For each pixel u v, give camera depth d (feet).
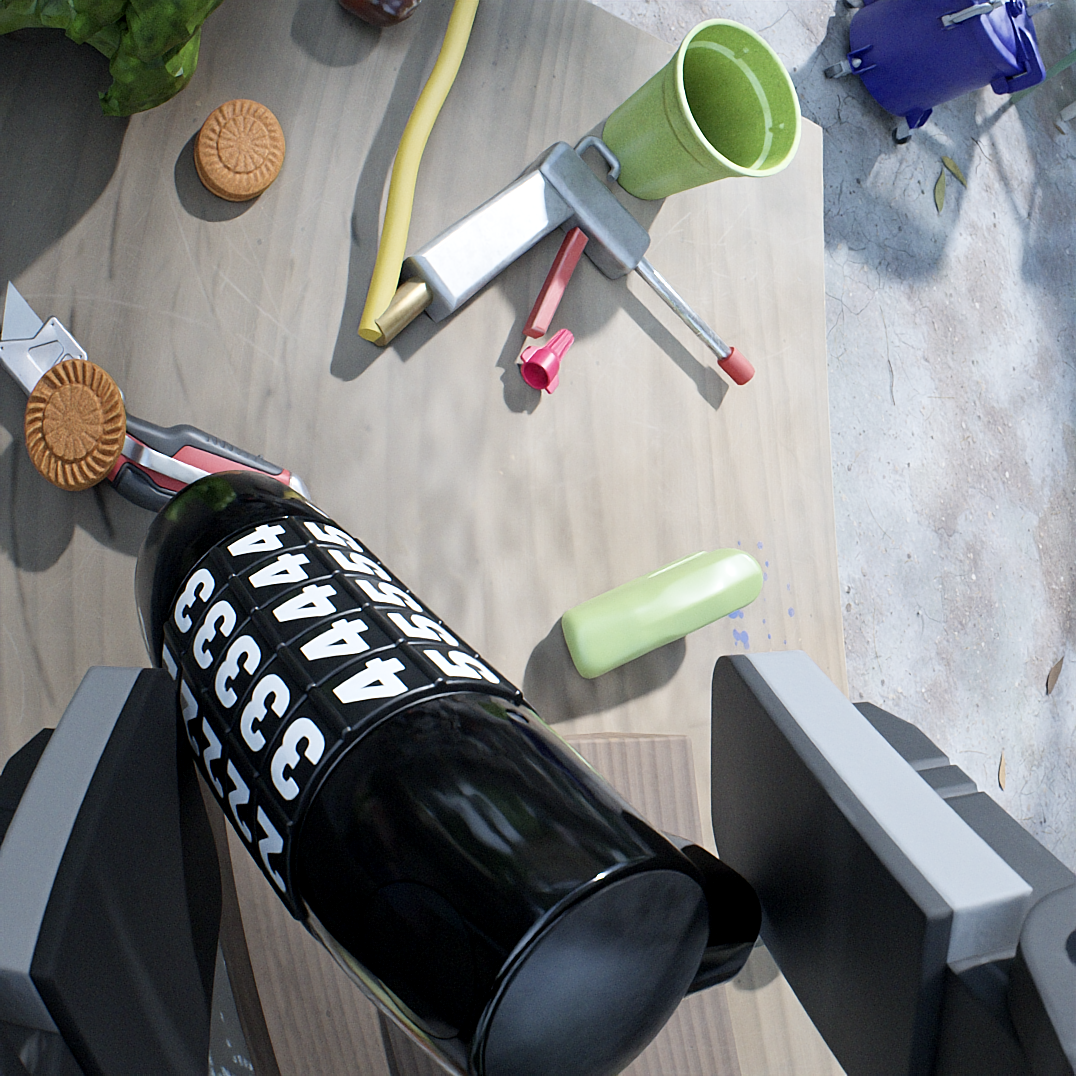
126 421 0.738
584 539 1.443
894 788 0.191
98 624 0.705
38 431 0.612
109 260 0.760
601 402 1.522
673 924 0.170
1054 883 0.186
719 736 0.247
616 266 1.528
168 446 0.789
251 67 0.952
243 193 0.926
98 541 0.723
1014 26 6.626
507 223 1.297
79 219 0.714
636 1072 1.141
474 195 1.326
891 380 6.877
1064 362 9.498
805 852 0.196
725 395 1.795
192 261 0.878
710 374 1.767
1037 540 8.367
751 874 0.230
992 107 9.116
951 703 6.795
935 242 7.739
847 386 6.414
